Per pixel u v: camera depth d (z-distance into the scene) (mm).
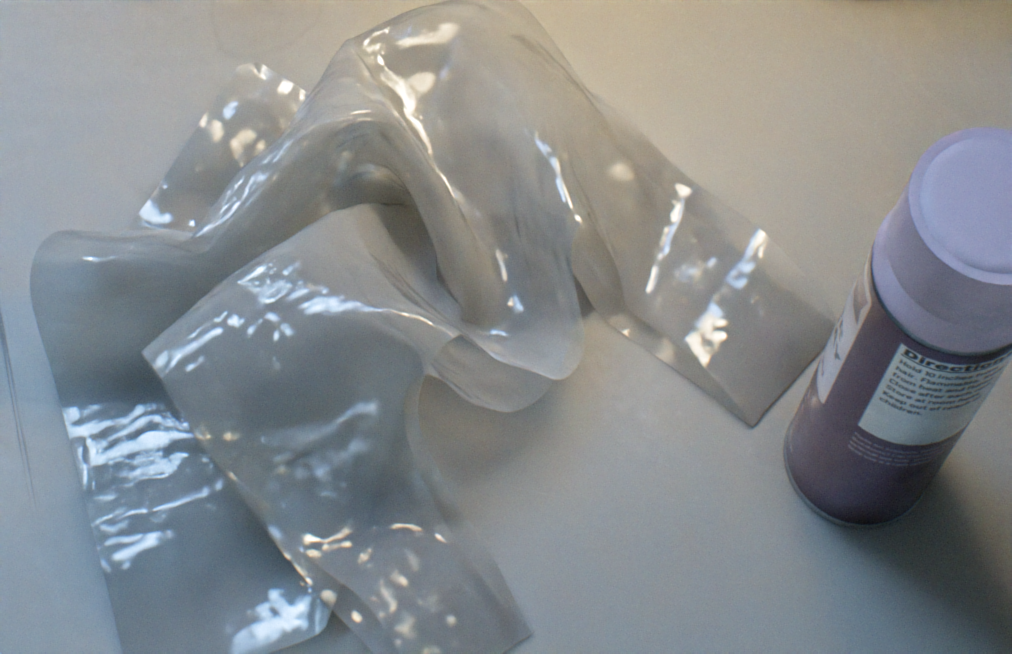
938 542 864
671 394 894
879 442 790
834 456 822
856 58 967
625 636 848
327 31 976
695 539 865
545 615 852
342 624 851
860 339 749
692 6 980
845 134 949
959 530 866
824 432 818
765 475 877
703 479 877
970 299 680
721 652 844
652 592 856
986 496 873
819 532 866
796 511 870
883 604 853
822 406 811
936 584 856
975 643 845
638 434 886
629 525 868
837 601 853
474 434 887
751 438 885
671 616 851
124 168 944
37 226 932
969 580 857
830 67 965
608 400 893
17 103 960
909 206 681
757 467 879
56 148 949
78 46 973
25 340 908
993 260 670
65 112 958
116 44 973
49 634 850
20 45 974
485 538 866
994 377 743
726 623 850
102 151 948
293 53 970
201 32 976
